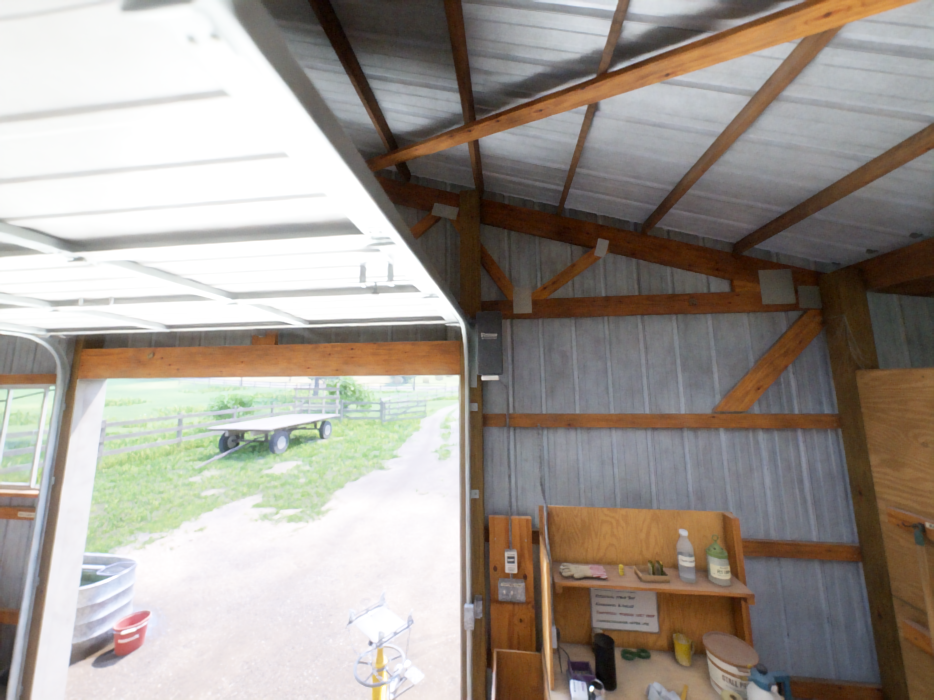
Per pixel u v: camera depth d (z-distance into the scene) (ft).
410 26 4.939
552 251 8.292
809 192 5.746
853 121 4.428
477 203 8.068
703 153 5.604
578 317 7.999
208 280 4.691
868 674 6.431
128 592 10.875
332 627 10.974
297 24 5.533
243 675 9.202
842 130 4.571
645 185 6.782
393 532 17.846
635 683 5.672
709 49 3.706
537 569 7.379
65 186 2.396
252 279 4.663
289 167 2.242
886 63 3.719
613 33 3.949
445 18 4.660
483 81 5.503
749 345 7.519
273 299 5.298
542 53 4.743
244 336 9.010
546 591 5.777
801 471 7.021
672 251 7.812
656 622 6.406
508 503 7.394
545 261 8.279
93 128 1.882
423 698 8.488
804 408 7.167
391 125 7.268
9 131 1.871
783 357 7.231
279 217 2.919
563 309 7.936
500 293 8.315
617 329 7.864
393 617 7.844
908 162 4.798
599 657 5.631
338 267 4.156
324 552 15.808
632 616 6.467
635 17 4.015
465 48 4.925
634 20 4.028
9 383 9.539
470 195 8.117
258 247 3.258
